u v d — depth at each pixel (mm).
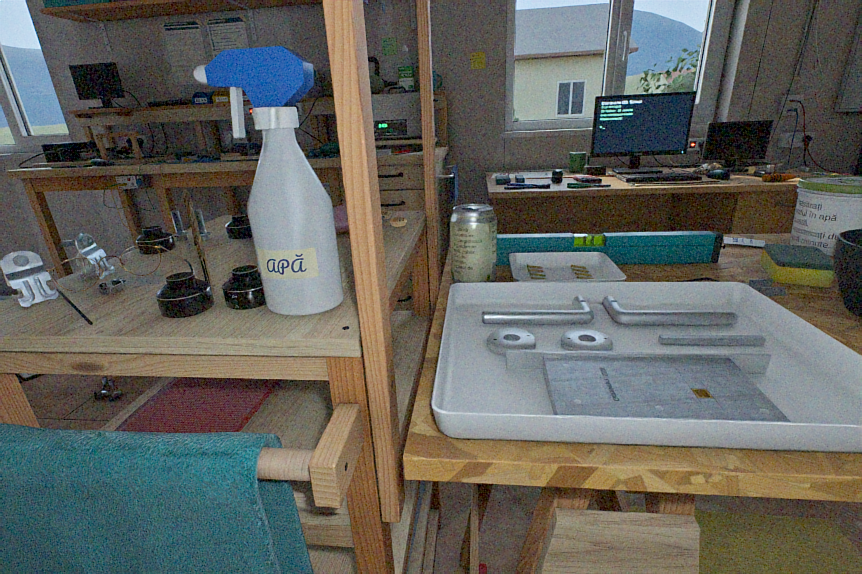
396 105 1932
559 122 2342
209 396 651
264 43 2239
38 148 2715
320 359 391
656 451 311
